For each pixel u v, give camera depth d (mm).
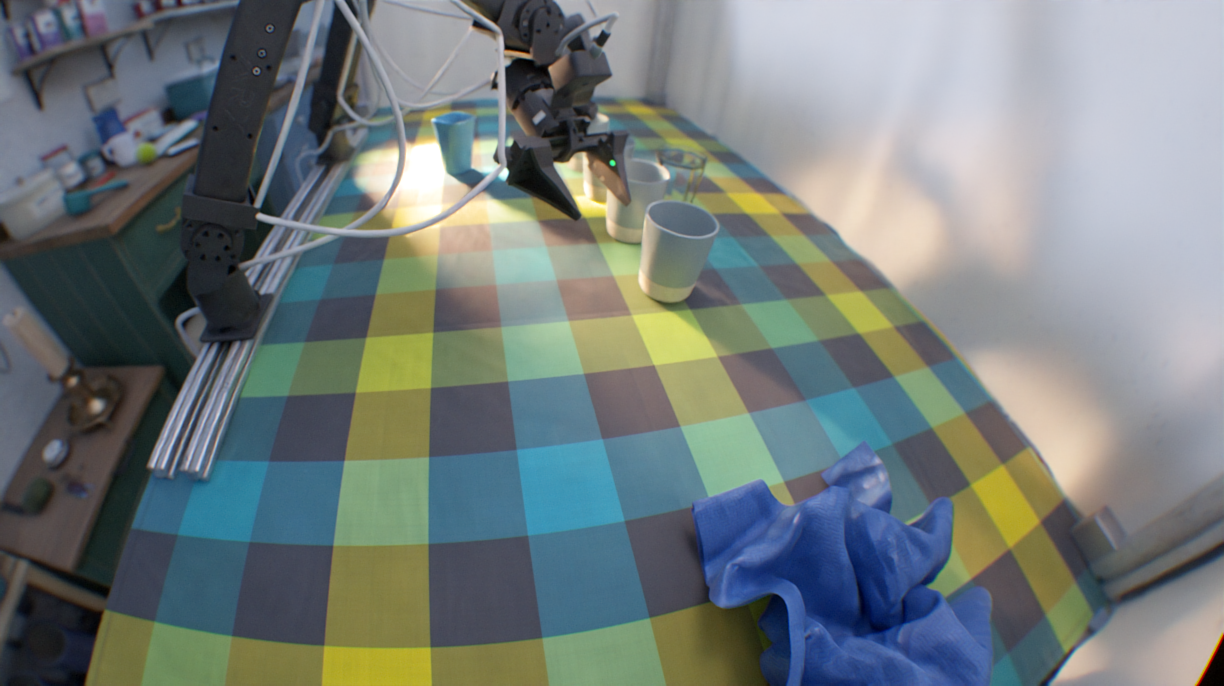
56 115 790
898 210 450
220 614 202
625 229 517
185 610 198
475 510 276
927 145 383
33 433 700
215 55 1632
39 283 705
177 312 1419
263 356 386
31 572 426
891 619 161
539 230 561
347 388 359
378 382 365
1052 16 177
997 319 312
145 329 856
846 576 183
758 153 749
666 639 203
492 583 236
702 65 900
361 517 268
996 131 280
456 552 252
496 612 222
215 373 360
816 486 272
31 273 681
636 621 214
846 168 534
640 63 1101
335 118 673
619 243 536
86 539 550
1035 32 201
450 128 635
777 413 329
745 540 232
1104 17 128
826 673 140
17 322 553
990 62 265
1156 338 131
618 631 210
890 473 269
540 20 369
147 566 215
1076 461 199
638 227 510
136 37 1078
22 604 474
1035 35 202
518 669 195
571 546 255
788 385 352
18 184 641
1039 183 244
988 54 265
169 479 274
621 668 192
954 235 362
